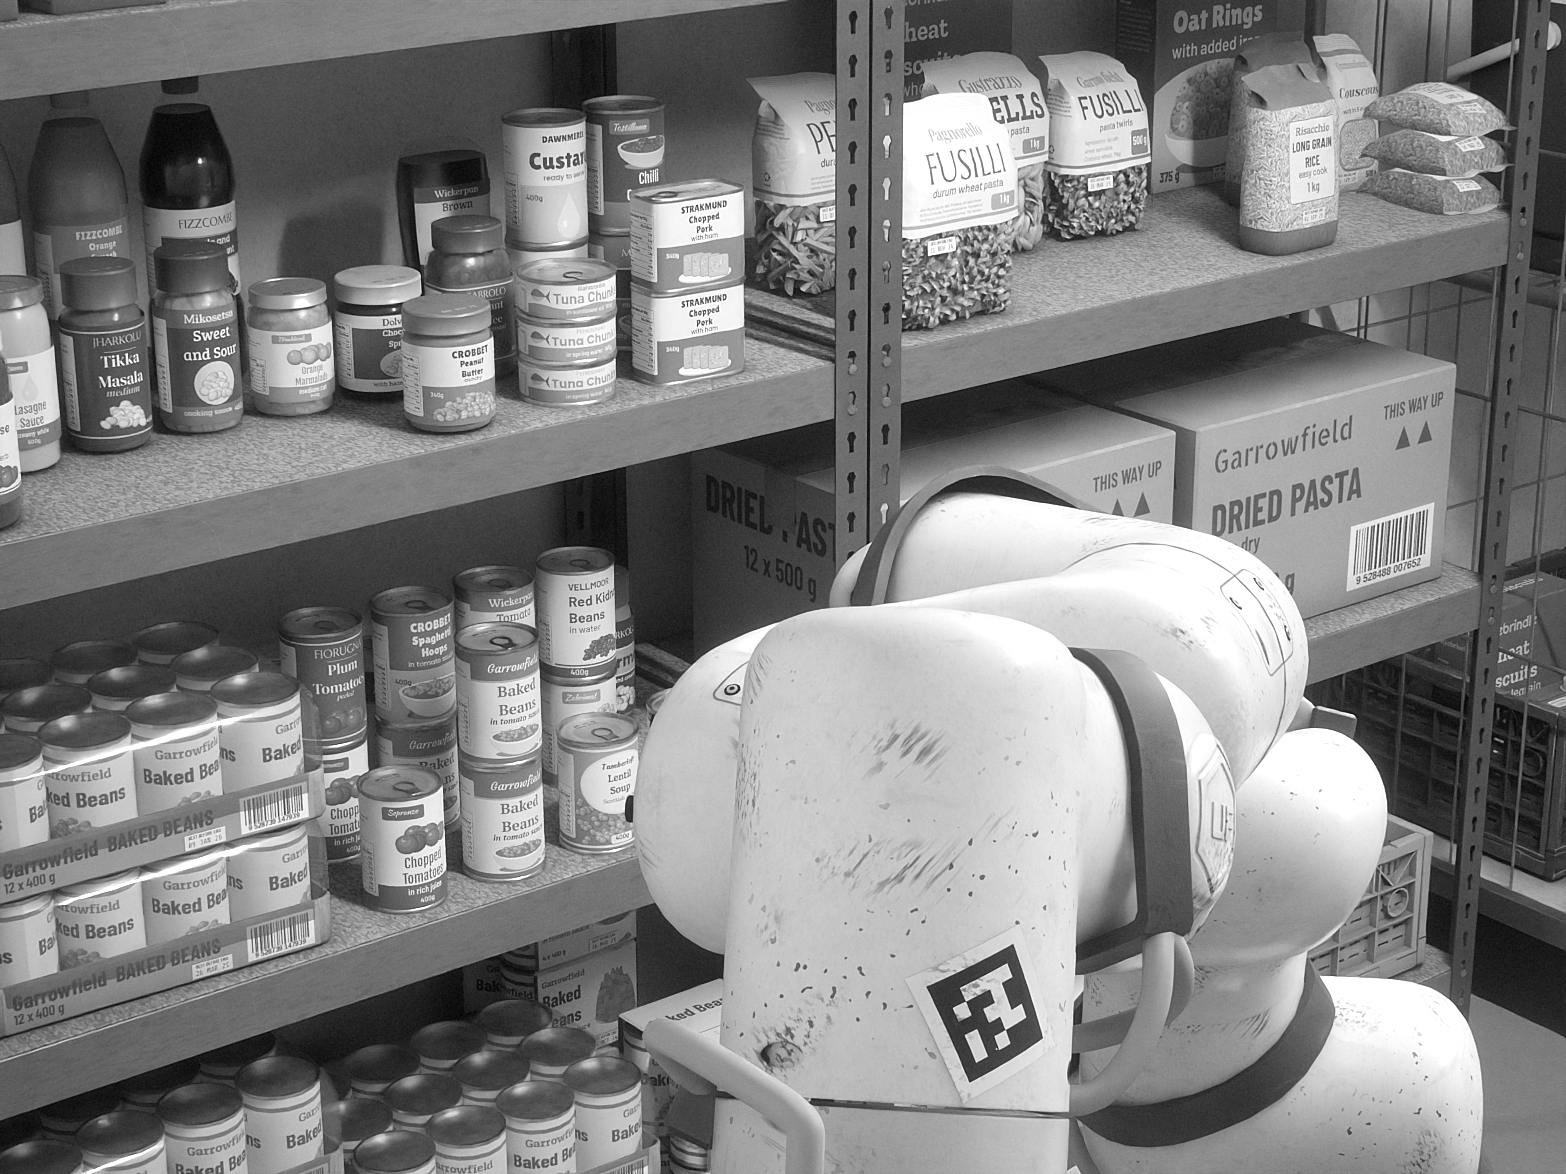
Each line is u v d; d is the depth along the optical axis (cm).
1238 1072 116.0
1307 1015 116.9
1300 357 338.5
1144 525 97.0
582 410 260.2
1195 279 302.4
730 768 71.4
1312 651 326.6
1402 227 323.3
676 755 72.1
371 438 252.7
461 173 274.8
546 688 286.6
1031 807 63.1
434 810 262.6
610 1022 317.1
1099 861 66.3
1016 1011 62.4
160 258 249.0
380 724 276.1
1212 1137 117.6
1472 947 359.2
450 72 295.9
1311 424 323.4
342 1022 318.6
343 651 267.7
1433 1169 117.6
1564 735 361.6
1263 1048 115.8
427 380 251.4
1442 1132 117.3
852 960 61.9
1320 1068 117.6
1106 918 67.9
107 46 222.4
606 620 284.7
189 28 226.1
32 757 238.5
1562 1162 344.2
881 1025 61.6
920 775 62.3
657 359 266.0
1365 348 341.9
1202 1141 117.8
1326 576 331.6
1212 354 339.8
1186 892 67.7
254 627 298.9
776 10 318.3
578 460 259.0
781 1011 62.5
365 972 259.6
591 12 247.7
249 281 288.4
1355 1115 117.2
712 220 264.5
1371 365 335.3
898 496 282.8
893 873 62.0
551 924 270.9
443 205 274.5
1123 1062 66.3
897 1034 61.6
